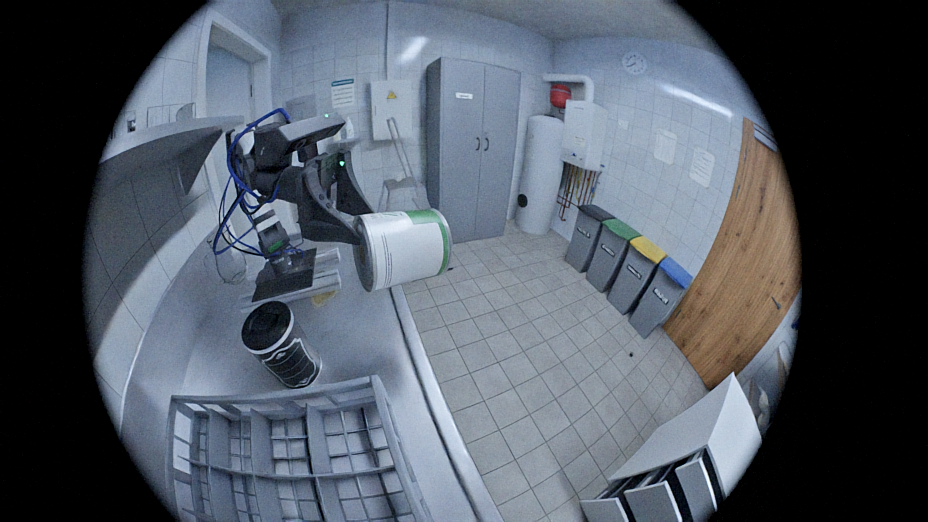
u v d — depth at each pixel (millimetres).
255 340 259
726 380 334
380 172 2041
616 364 1226
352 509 187
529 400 1121
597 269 1805
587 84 1327
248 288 559
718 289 779
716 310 798
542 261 2202
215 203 565
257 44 485
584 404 1045
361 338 455
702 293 949
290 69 1042
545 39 1421
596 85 1347
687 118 647
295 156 1601
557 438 910
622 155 1485
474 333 1523
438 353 1398
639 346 1308
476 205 2202
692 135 683
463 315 1650
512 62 1611
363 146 1817
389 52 1260
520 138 2271
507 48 1486
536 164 2144
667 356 1168
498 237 2554
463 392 1186
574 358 1317
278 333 276
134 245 150
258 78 775
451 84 1378
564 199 2366
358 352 427
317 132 211
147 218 195
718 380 664
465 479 236
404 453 257
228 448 191
